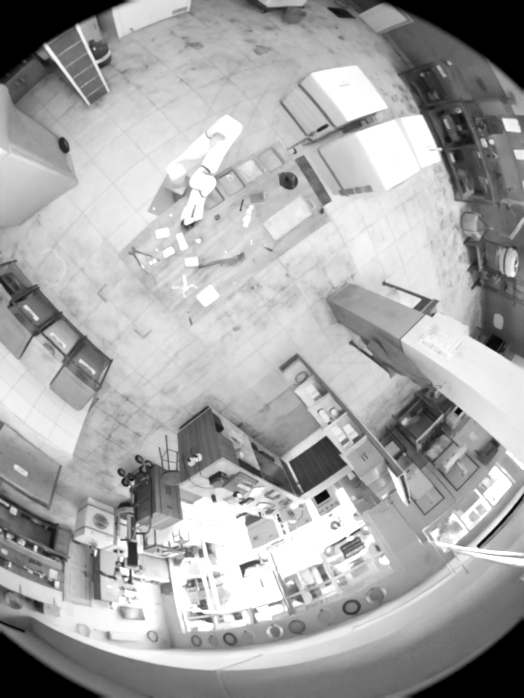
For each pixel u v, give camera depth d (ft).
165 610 12.792
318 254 8.178
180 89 4.018
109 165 4.804
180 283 4.745
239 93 4.566
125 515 11.174
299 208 4.630
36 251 5.148
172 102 4.247
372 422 14.429
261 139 5.677
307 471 11.786
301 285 8.583
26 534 8.812
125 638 7.018
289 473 11.971
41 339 4.902
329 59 3.898
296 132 5.515
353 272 8.916
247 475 7.925
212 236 4.477
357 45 3.233
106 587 10.273
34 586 5.680
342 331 10.115
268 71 4.154
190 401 9.557
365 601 8.150
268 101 4.919
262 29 2.703
